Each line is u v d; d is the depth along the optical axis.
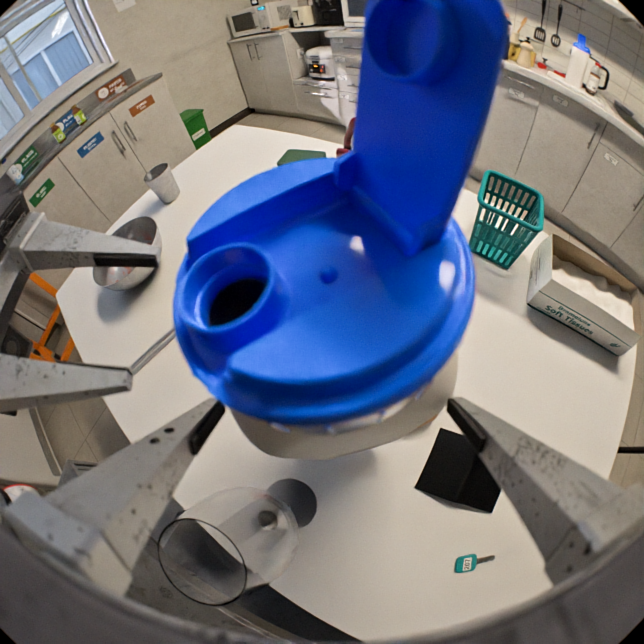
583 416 0.286
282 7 1.245
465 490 0.276
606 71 0.469
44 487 0.826
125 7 0.740
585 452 0.263
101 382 0.075
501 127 1.075
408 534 0.274
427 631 0.198
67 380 0.070
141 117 1.241
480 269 0.414
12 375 0.060
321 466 0.328
